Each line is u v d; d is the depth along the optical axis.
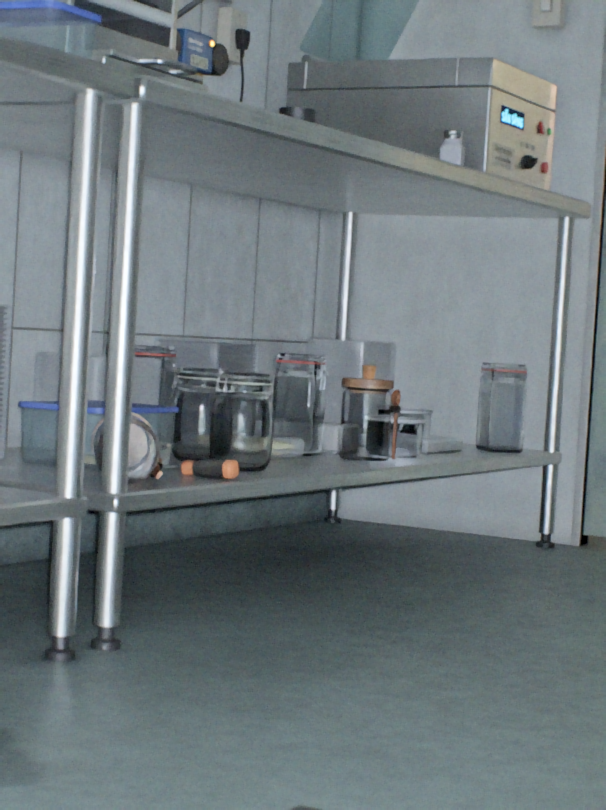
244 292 4.002
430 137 3.745
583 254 4.147
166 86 2.460
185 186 3.749
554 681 2.451
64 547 2.383
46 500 2.326
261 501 4.133
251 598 3.046
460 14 4.293
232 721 2.082
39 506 2.307
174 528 3.799
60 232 3.366
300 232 4.218
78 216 2.365
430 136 3.745
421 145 3.755
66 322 2.377
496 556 3.858
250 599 3.034
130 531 3.647
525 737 2.089
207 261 3.850
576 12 4.150
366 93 3.817
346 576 3.395
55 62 2.230
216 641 2.608
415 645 2.674
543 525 4.081
